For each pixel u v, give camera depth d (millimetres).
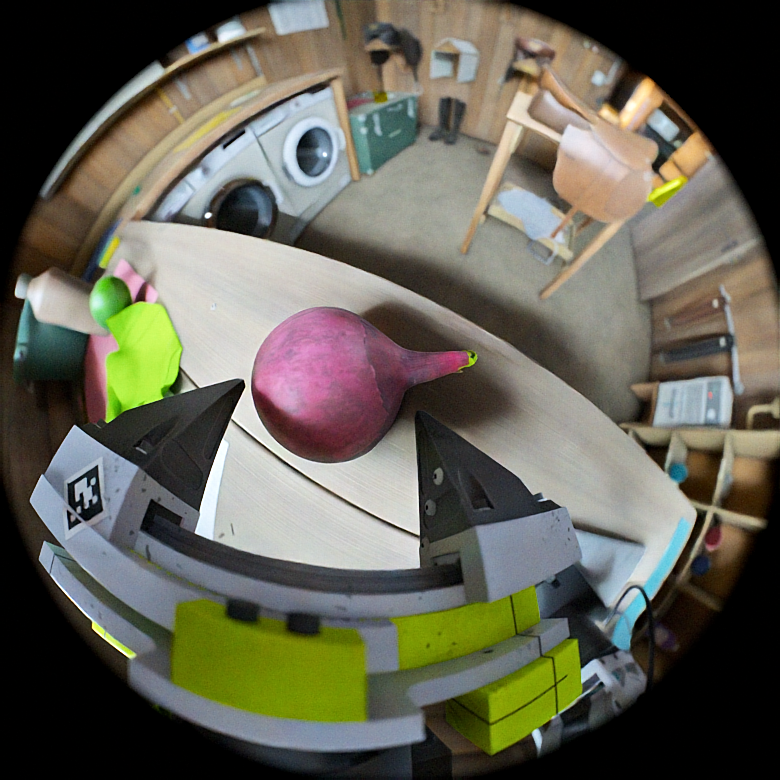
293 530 128
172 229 173
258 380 67
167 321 149
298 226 1077
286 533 128
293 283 145
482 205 741
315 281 144
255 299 146
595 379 982
